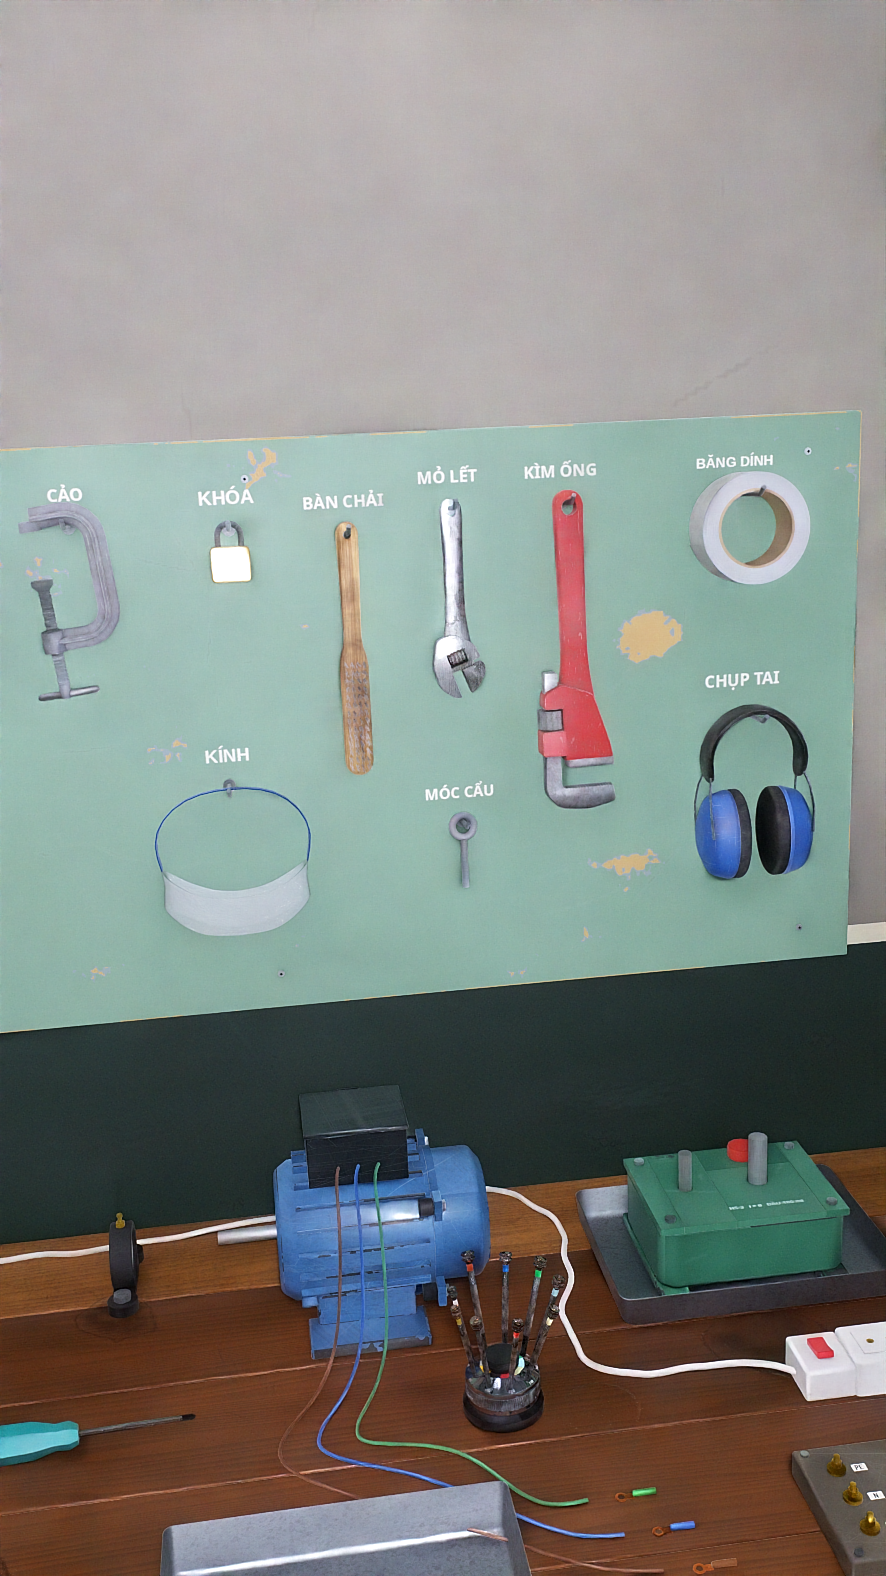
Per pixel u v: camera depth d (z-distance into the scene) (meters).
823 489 1.629
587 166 1.550
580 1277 1.606
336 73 1.496
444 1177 1.528
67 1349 1.522
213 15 1.468
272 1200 1.784
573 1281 1.593
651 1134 1.834
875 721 1.744
